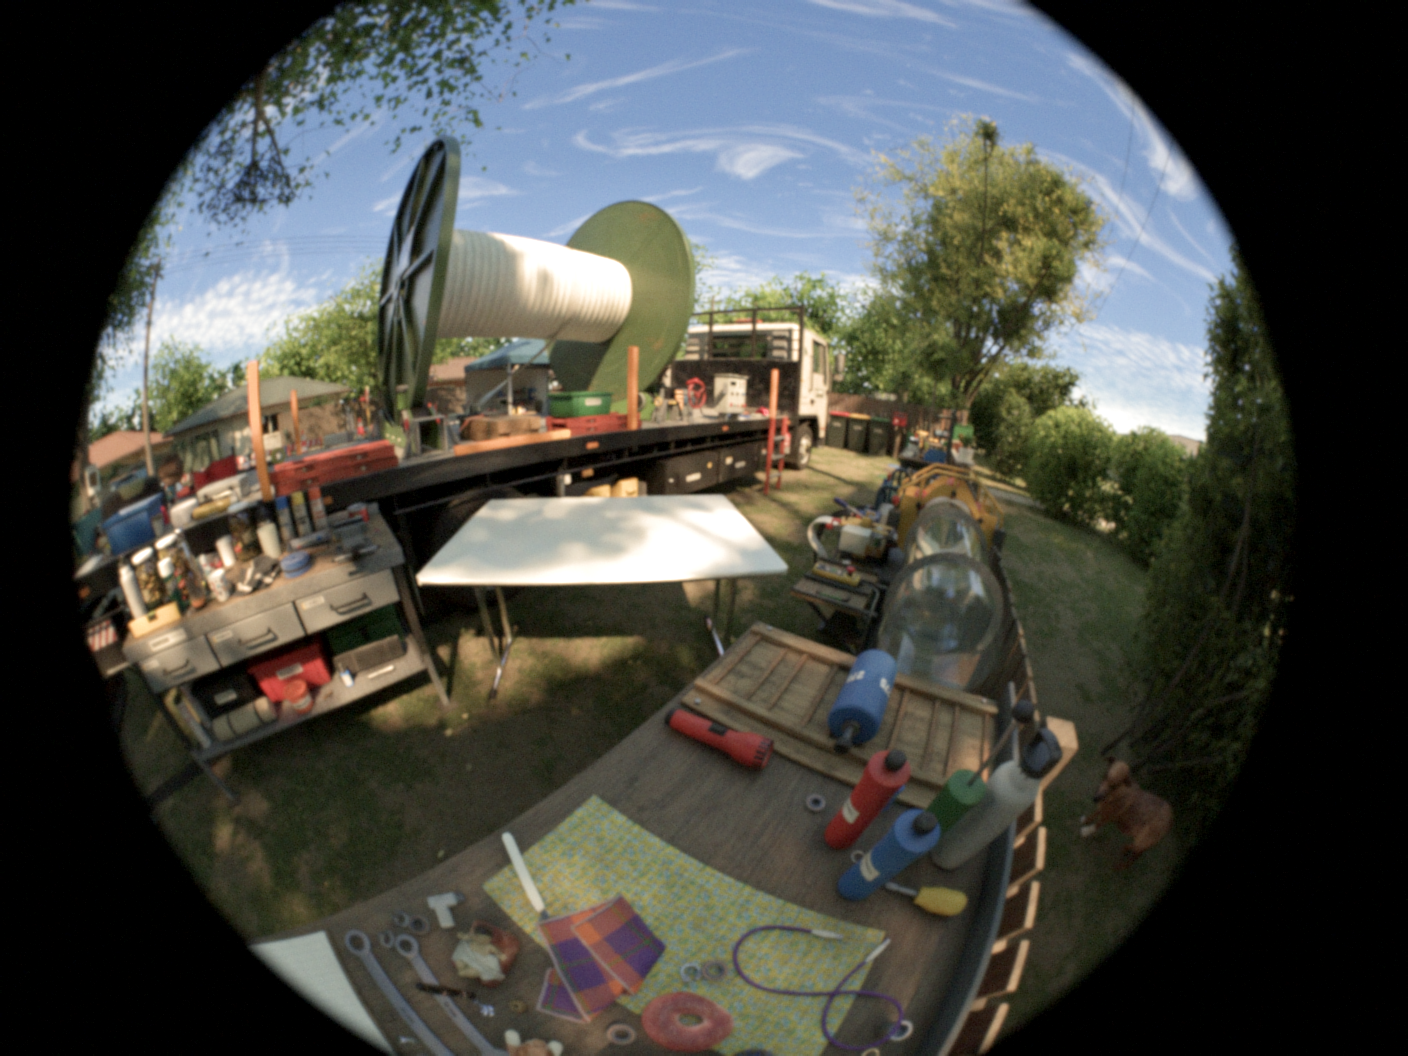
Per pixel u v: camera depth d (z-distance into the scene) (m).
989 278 6.142
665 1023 0.121
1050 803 0.682
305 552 0.851
